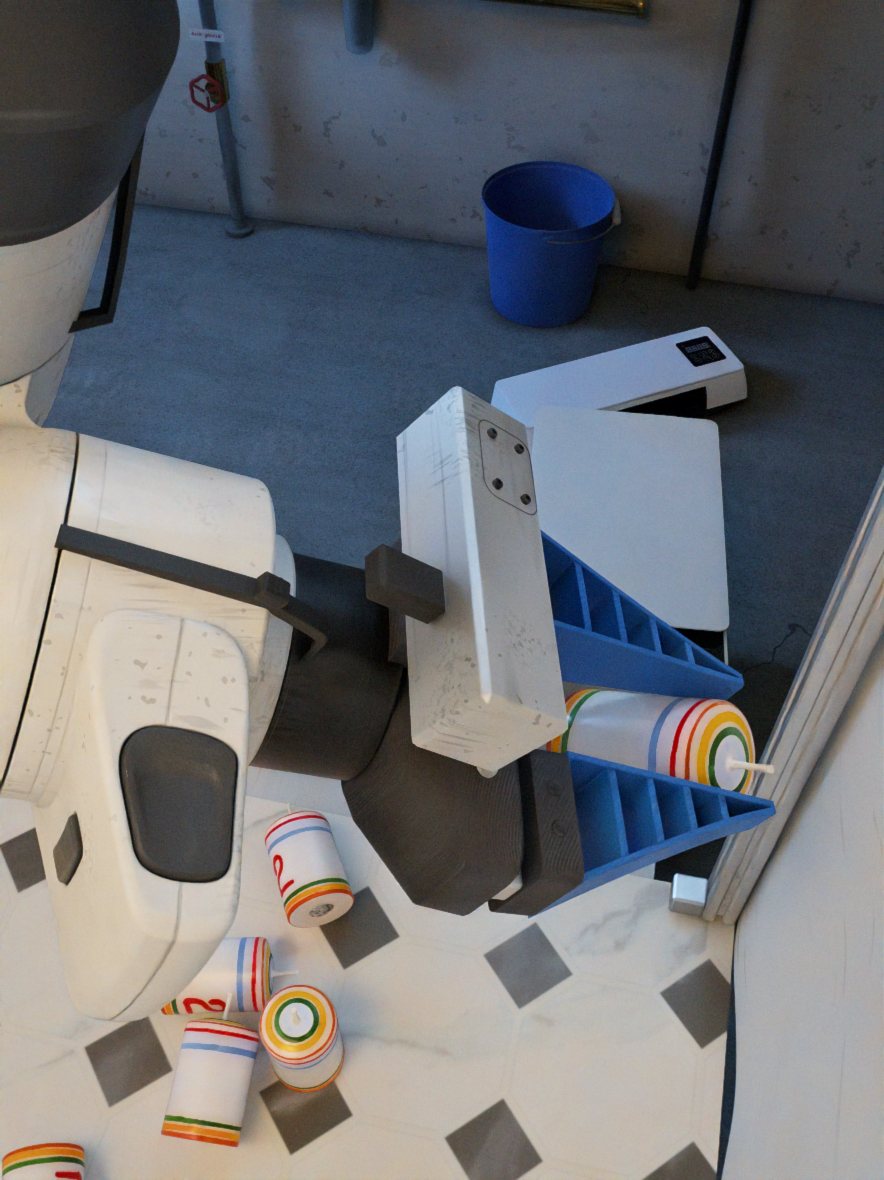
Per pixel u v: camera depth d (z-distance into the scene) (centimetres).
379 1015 61.8
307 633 24.9
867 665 47.1
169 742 22.1
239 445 218.0
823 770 50.5
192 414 223.9
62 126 20.9
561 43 222.0
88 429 220.9
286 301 248.6
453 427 26.4
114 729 21.8
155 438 219.2
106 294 29.2
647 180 240.2
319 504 207.6
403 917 65.6
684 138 231.1
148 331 241.5
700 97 223.8
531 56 225.4
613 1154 57.2
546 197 244.0
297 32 232.7
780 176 232.5
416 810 26.6
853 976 41.0
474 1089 59.3
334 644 26.4
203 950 21.0
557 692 23.6
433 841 26.6
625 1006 62.2
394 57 232.2
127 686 22.2
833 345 239.4
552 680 23.7
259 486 26.6
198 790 22.1
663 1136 57.7
